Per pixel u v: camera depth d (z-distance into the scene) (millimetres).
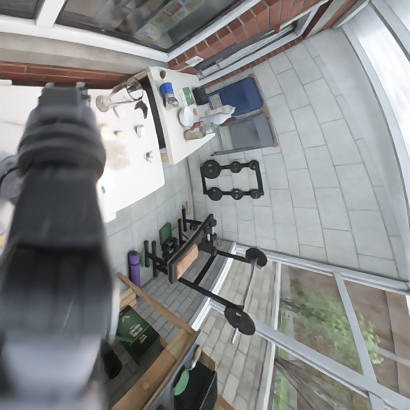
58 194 67
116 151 555
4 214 157
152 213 1292
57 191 68
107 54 699
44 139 89
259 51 1051
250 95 1175
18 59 582
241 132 1214
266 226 611
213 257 718
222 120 695
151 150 627
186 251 774
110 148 551
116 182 497
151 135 665
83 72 804
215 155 1467
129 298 576
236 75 1393
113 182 493
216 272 601
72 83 933
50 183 71
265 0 358
